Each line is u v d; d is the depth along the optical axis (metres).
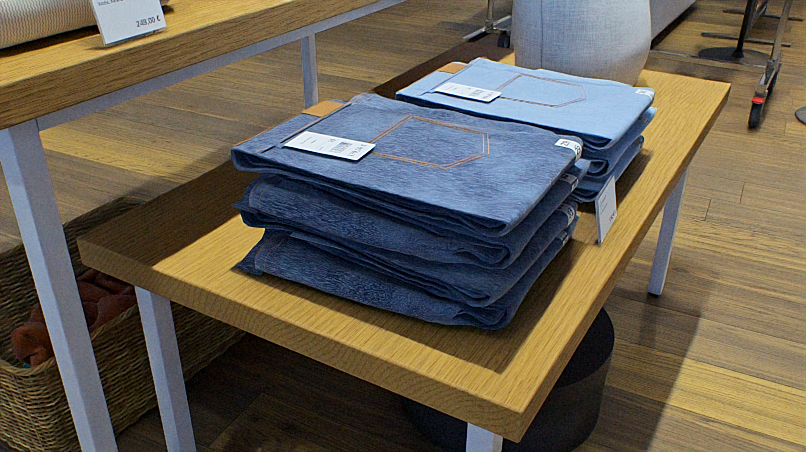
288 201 0.786
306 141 0.812
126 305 1.367
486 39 3.677
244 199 0.836
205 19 0.834
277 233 0.883
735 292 1.719
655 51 2.938
